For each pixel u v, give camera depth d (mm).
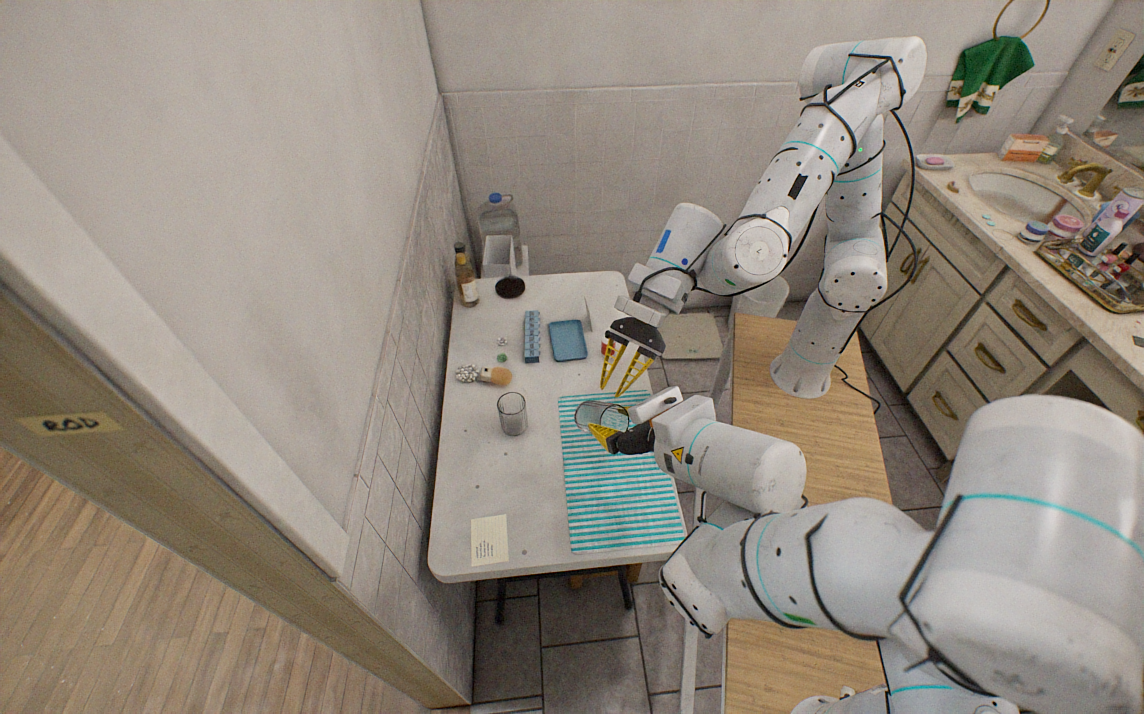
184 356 396
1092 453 306
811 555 403
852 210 1024
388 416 903
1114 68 1740
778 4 1626
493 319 1480
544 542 1040
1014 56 1782
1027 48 1746
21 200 279
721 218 2209
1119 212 1435
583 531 1054
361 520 744
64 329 309
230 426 446
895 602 341
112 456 402
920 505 1888
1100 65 1777
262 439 494
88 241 319
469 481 1131
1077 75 1858
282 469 526
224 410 440
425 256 1290
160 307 396
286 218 606
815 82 892
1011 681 285
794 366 1289
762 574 468
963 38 1764
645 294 911
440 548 1030
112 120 363
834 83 866
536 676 1512
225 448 437
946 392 1867
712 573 558
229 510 486
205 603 1640
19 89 298
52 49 321
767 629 953
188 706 1455
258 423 517
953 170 1894
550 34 1621
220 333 467
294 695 1475
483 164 1912
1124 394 1289
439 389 1340
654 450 740
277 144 597
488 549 1029
